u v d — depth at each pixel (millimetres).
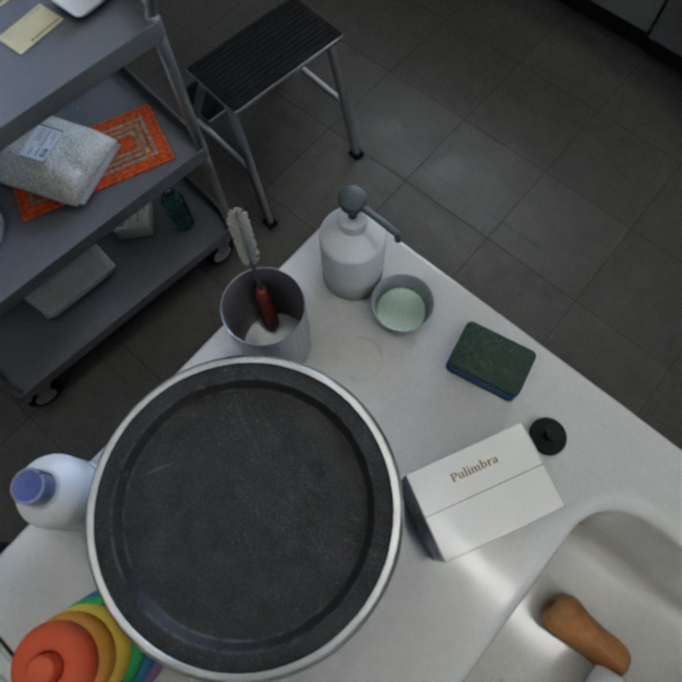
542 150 1927
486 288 1761
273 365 481
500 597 650
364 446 458
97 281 1596
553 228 1827
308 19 1522
